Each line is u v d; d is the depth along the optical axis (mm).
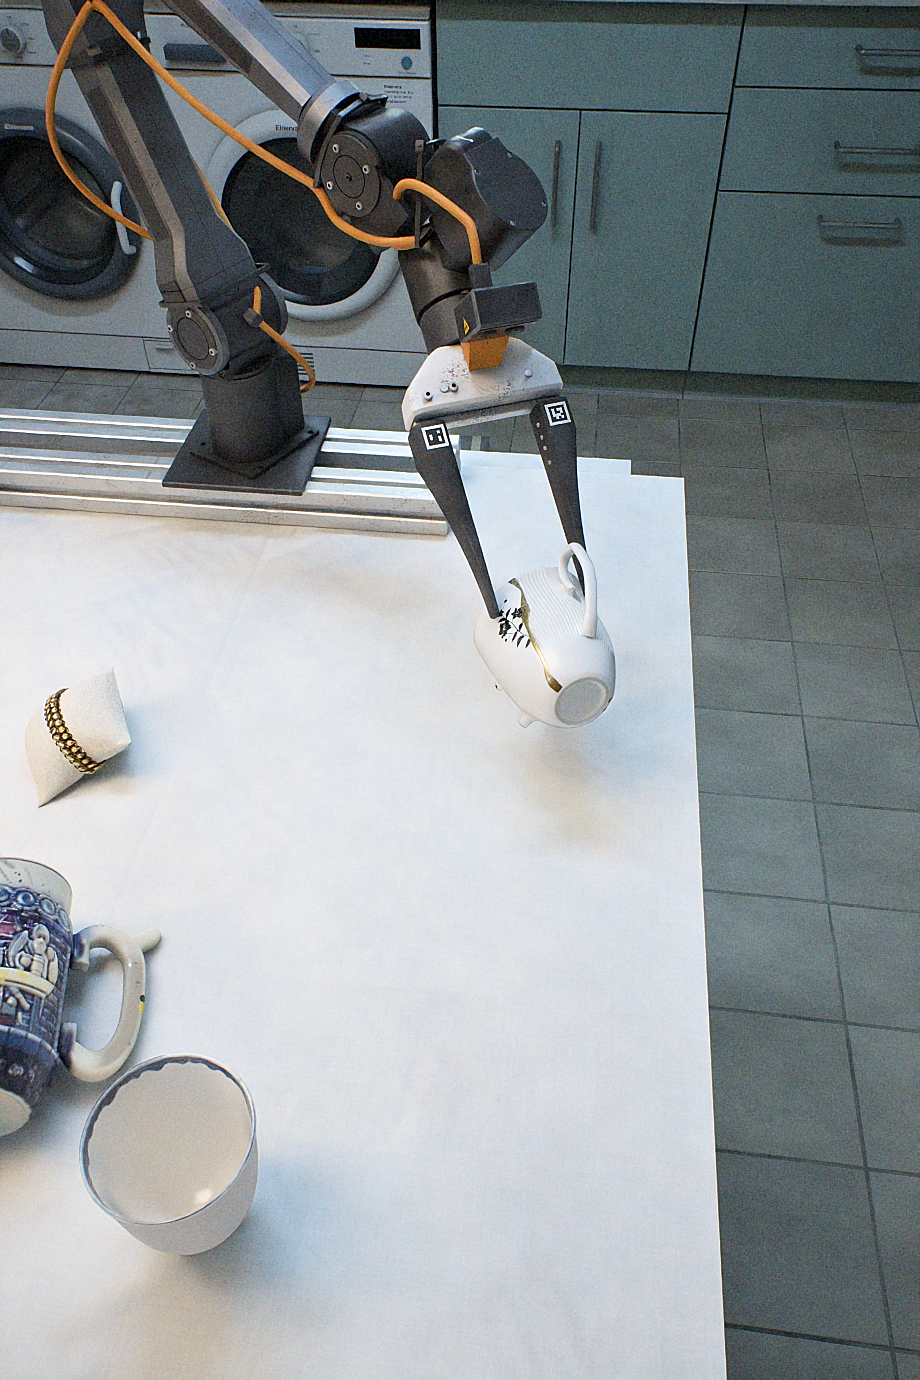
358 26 2183
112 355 2789
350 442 1022
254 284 899
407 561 947
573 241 2431
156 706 822
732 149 2258
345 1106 598
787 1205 1332
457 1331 519
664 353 2588
